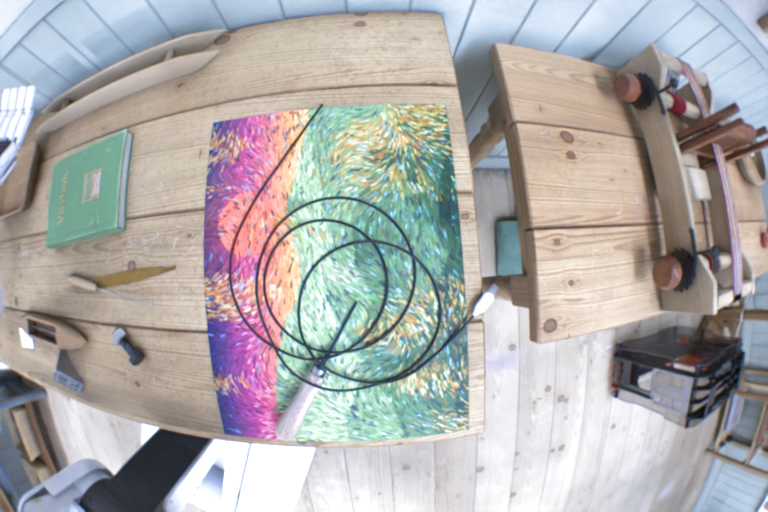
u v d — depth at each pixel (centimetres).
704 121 25.4
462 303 33.1
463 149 35.1
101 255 31.0
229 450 56.4
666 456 103.9
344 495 96.5
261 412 30.5
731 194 27.9
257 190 33.1
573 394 105.7
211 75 34.5
